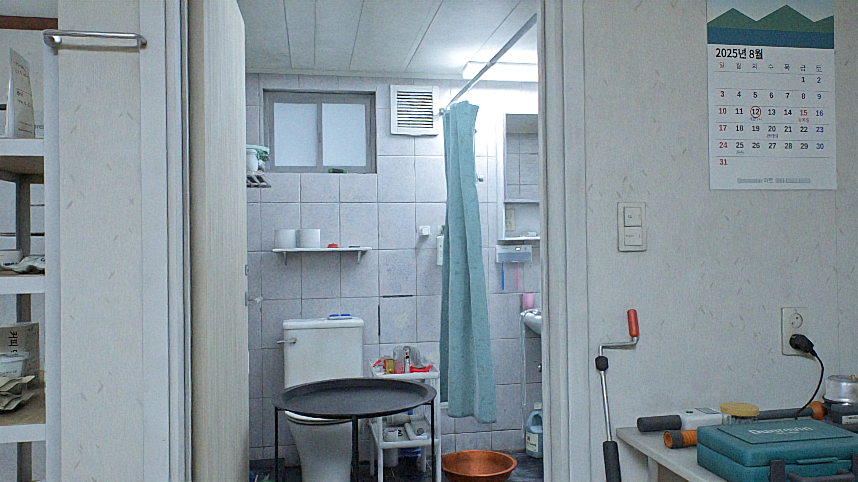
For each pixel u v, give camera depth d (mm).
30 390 1739
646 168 1647
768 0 1710
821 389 1729
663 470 1645
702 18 1680
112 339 1415
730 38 1689
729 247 1686
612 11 1635
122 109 1424
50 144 1425
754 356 1695
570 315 1592
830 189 1737
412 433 3089
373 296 3635
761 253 1702
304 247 3441
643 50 1649
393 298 3655
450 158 3234
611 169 1629
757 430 1287
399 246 3665
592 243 1618
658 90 1655
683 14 1670
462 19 2804
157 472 1417
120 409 1416
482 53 3309
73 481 1398
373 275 3637
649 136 1649
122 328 1419
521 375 3663
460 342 3174
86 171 1410
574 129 1600
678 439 1427
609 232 1626
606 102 1629
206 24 1613
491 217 3764
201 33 1574
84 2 1413
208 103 1625
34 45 3339
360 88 3636
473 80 3001
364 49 3214
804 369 1721
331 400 2407
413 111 3723
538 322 3469
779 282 1711
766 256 1705
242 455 2211
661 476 1643
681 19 1669
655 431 1562
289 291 3553
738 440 1235
